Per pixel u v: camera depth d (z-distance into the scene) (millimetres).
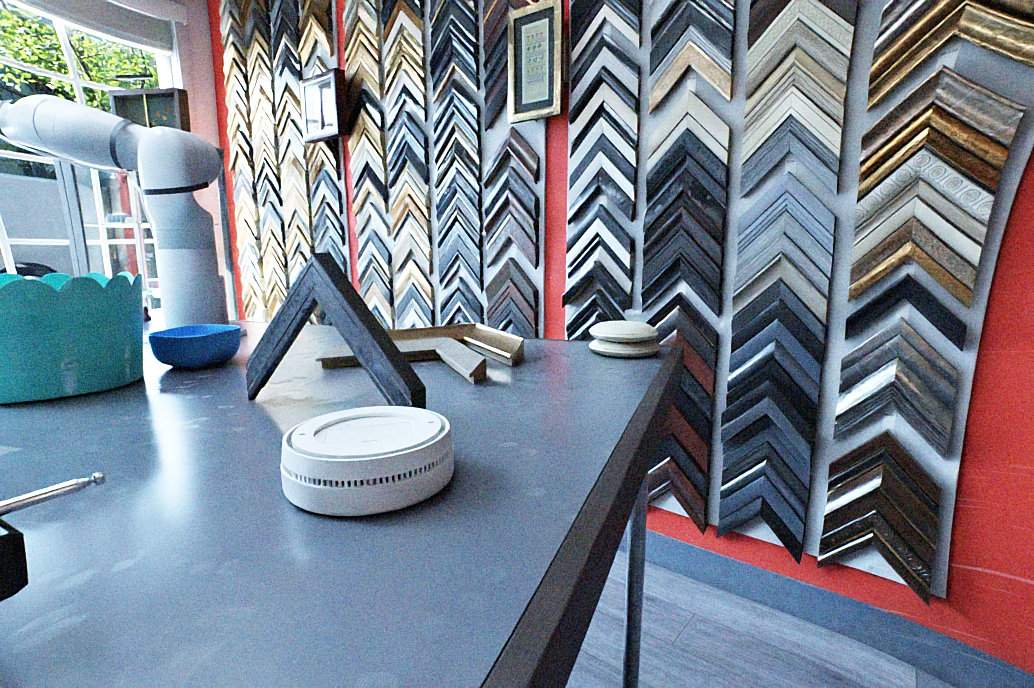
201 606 241
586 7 1581
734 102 1384
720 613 1508
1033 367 1121
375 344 450
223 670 204
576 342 860
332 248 2591
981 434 1178
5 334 541
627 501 383
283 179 2773
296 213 2749
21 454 423
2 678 213
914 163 1149
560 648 232
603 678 1289
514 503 334
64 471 388
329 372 680
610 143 1599
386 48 2148
